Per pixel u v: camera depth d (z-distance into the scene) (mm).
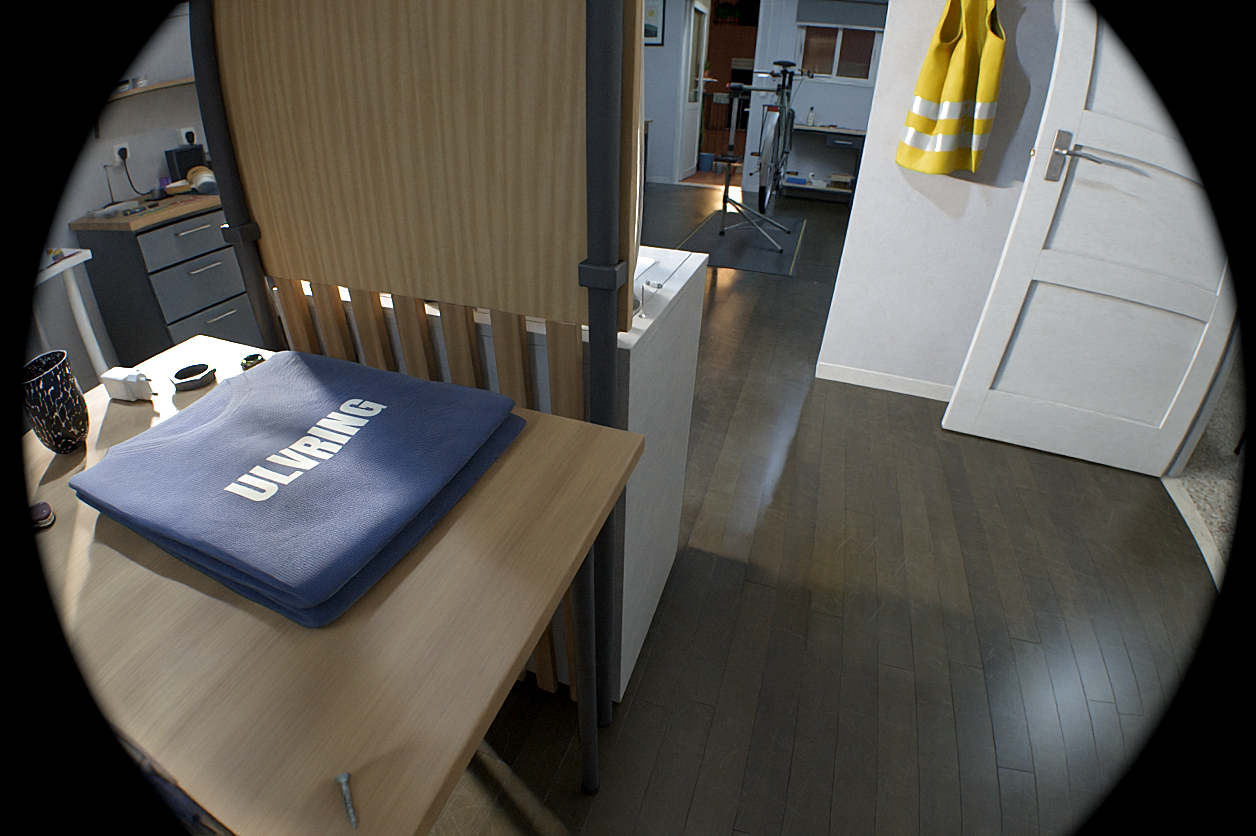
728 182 4130
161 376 617
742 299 3080
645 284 816
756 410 2037
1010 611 1250
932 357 2084
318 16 510
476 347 687
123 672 287
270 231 688
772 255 3892
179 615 332
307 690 299
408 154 563
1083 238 1492
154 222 1531
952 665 1128
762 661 1144
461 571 386
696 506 1565
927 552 1427
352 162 591
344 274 682
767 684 1097
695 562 1383
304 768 259
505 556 400
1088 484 1689
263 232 694
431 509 423
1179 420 1595
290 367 573
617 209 503
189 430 477
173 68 1845
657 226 4567
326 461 441
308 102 568
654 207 5264
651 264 903
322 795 249
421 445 465
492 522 430
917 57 1601
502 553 402
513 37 467
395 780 260
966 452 1838
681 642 1181
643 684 1092
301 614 325
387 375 553
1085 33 1205
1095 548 1430
